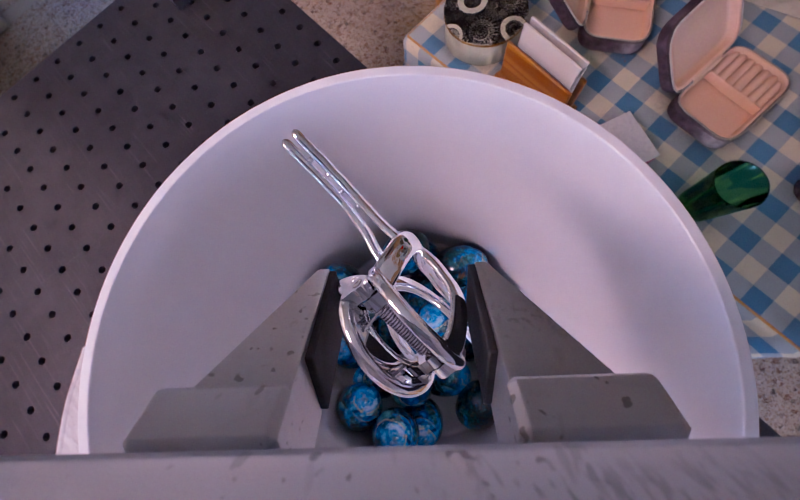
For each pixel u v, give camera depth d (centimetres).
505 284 9.2
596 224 22.0
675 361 18.3
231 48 63.9
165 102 63.1
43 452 53.1
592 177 19.6
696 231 15.9
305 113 20.8
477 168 27.1
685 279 16.9
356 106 21.3
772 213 58.0
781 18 64.2
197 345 24.8
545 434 5.6
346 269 39.6
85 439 16.9
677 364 18.2
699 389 16.7
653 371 20.1
